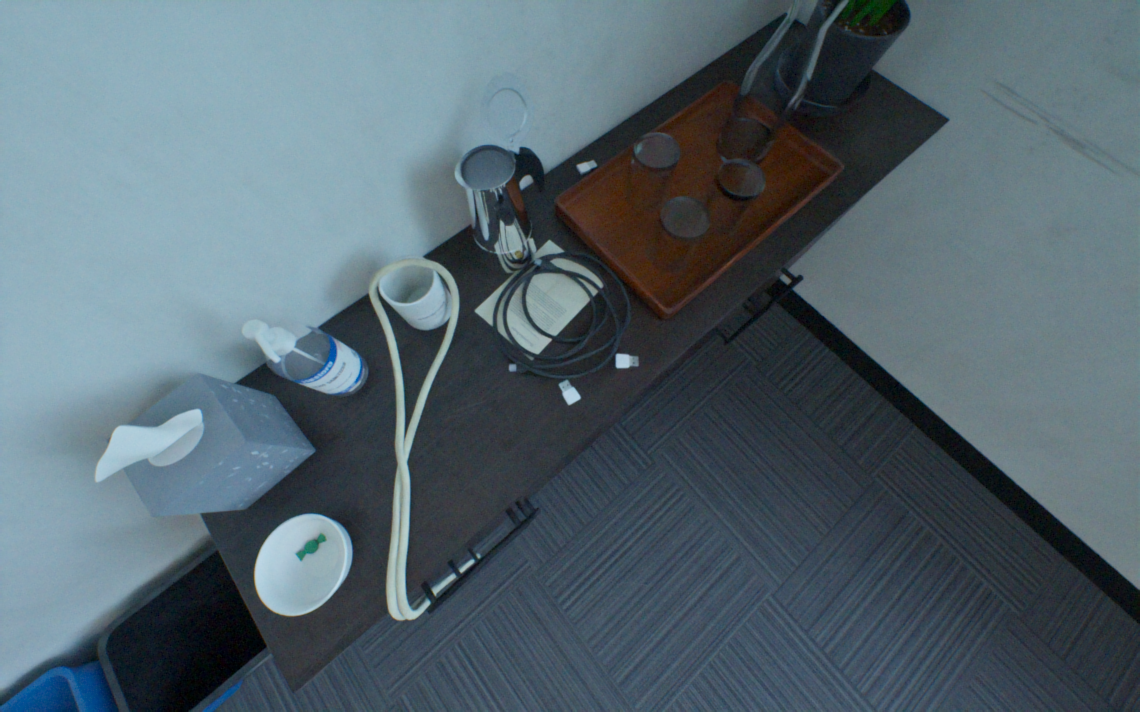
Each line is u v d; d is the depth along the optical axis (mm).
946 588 1147
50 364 403
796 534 1194
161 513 415
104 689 802
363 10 357
